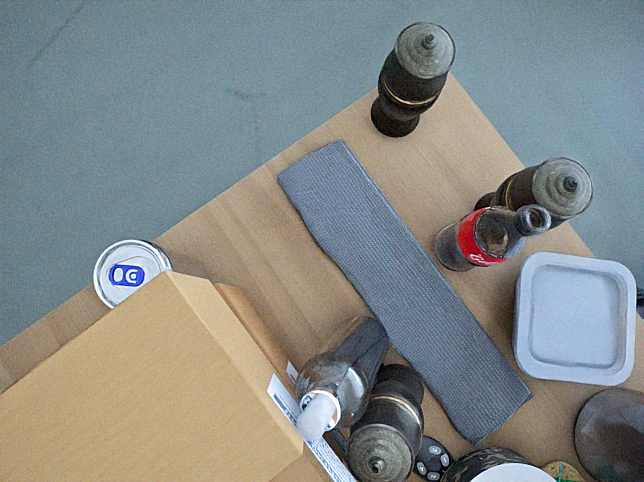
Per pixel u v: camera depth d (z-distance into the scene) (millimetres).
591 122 1337
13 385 271
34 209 1282
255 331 408
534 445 502
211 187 1297
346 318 516
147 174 1299
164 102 1326
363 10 1370
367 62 1349
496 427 494
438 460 486
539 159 1321
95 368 273
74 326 511
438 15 1371
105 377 272
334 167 526
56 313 512
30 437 268
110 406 270
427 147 542
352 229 518
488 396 498
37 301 1251
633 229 1299
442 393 498
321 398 318
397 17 1369
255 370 313
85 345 275
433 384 500
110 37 1348
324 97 1334
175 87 1332
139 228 1279
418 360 504
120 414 270
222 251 523
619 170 1320
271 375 353
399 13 1370
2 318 1244
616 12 1382
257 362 339
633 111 1343
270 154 1311
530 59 1358
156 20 1357
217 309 341
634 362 514
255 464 268
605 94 1349
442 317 507
